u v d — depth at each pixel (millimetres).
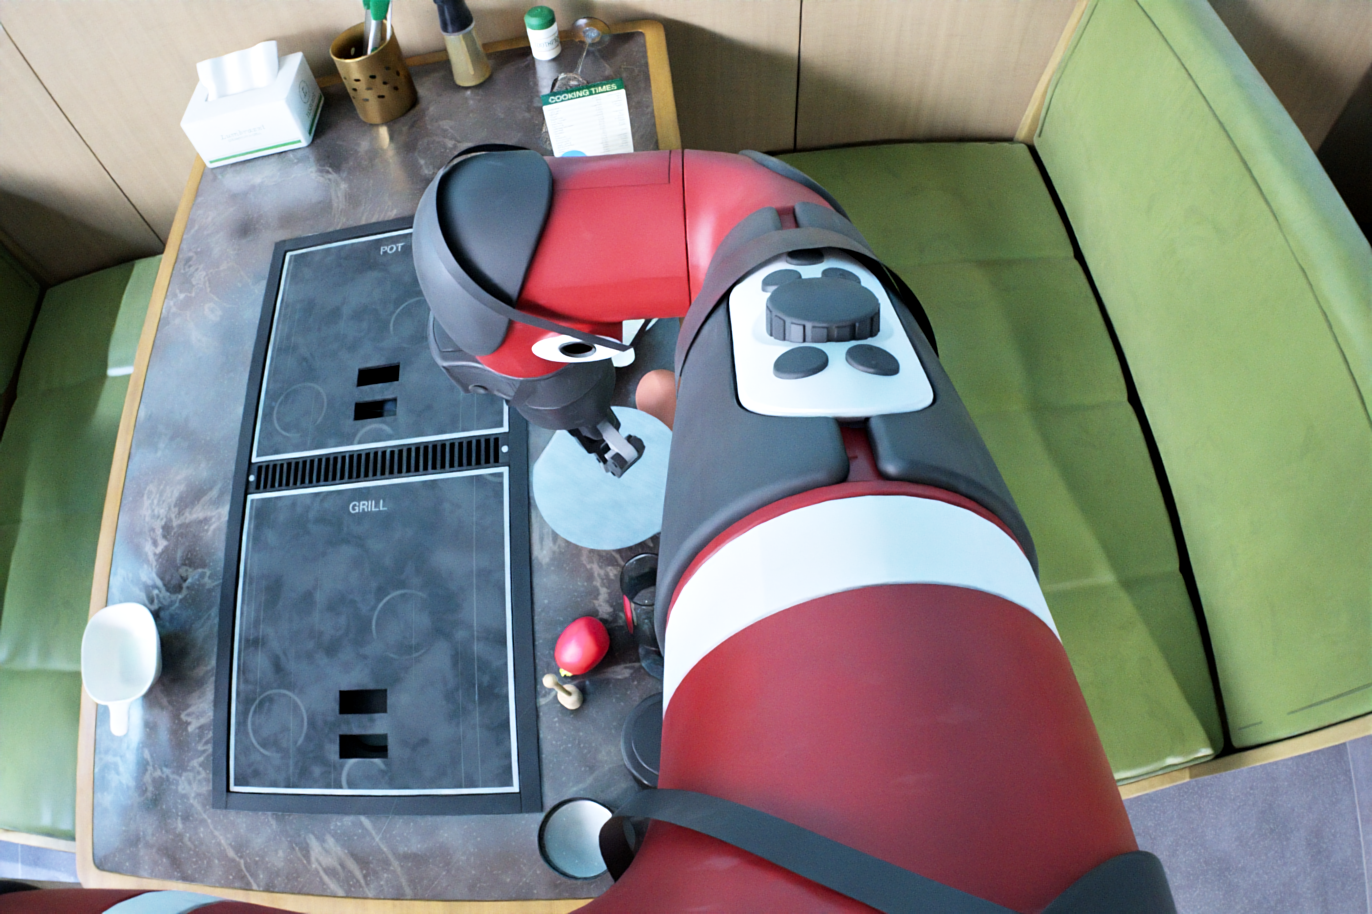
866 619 139
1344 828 1247
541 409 542
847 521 161
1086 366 1283
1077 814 106
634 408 944
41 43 1064
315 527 911
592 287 391
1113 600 1116
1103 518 1168
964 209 1434
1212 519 1049
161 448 973
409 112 1201
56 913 96
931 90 1440
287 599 875
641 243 380
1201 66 959
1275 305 887
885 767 113
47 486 1333
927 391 202
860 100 1461
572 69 1210
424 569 881
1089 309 1333
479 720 806
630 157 393
